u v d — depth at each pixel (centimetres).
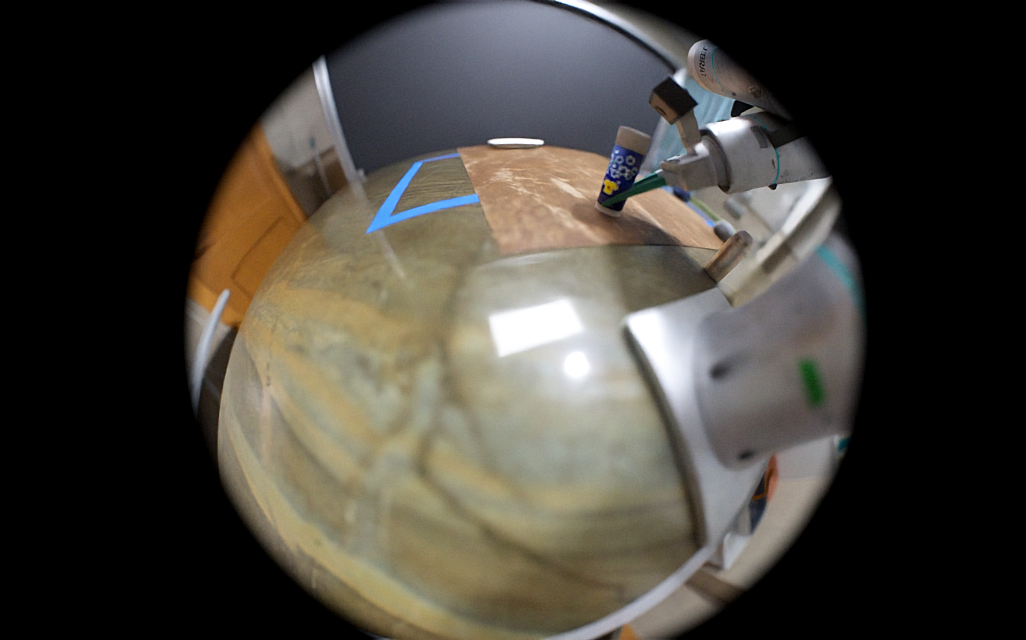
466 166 33.2
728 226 28.1
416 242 16.2
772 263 73.6
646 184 15.0
